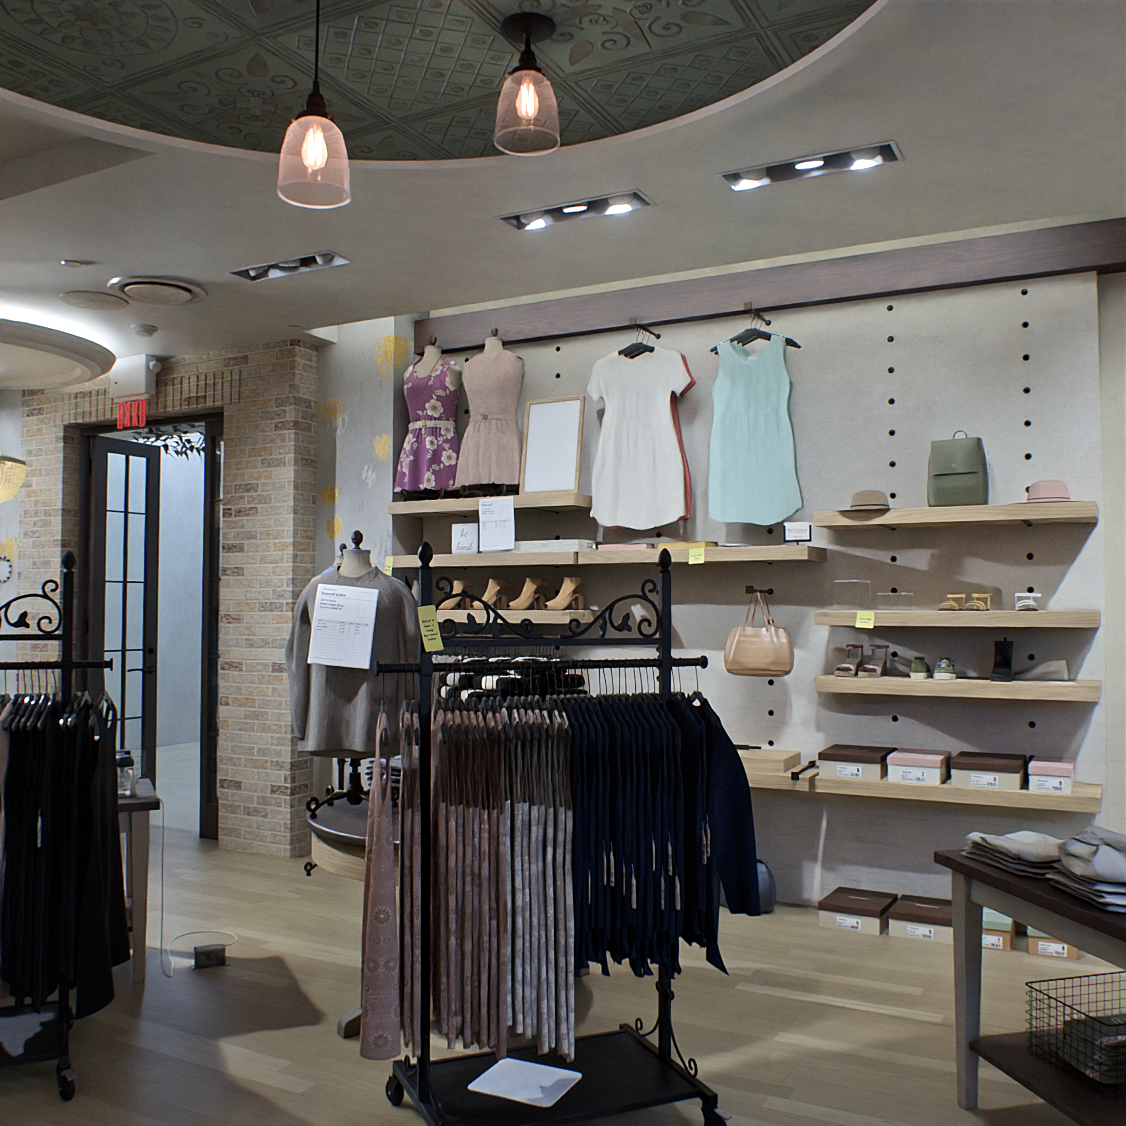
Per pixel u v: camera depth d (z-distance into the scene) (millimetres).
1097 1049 2821
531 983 2820
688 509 5477
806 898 5285
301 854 6317
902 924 4745
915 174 3904
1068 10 2799
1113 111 3375
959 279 4974
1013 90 3250
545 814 2861
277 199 4167
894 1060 3439
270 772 6320
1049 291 4861
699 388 5651
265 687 6362
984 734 4926
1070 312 4817
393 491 6234
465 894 2752
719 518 5262
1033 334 4888
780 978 4224
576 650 5936
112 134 3438
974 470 4735
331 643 3754
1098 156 3720
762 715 5426
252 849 6367
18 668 3346
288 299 5536
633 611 5783
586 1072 3076
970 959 3096
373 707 3759
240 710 6450
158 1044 3546
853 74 3167
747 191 4083
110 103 3285
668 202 4200
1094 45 2974
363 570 3877
